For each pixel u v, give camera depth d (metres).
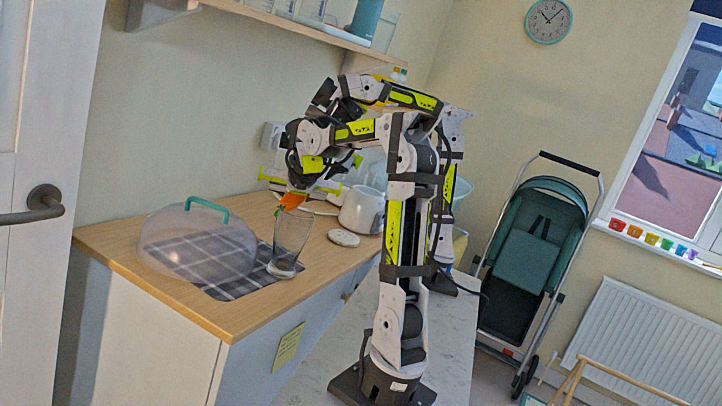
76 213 1.022
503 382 2.562
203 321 0.862
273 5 1.319
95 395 1.050
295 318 1.097
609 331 2.437
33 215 0.684
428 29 2.429
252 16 0.944
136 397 0.991
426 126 0.776
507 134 2.584
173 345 0.921
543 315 2.649
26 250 0.761
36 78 0.670
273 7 1.323
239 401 1.003
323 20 1.565
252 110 1.426
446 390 0.871
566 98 2.440
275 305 0.976
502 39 2.522
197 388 0.912
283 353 1.113
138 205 1.173
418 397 0.803
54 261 0.815
